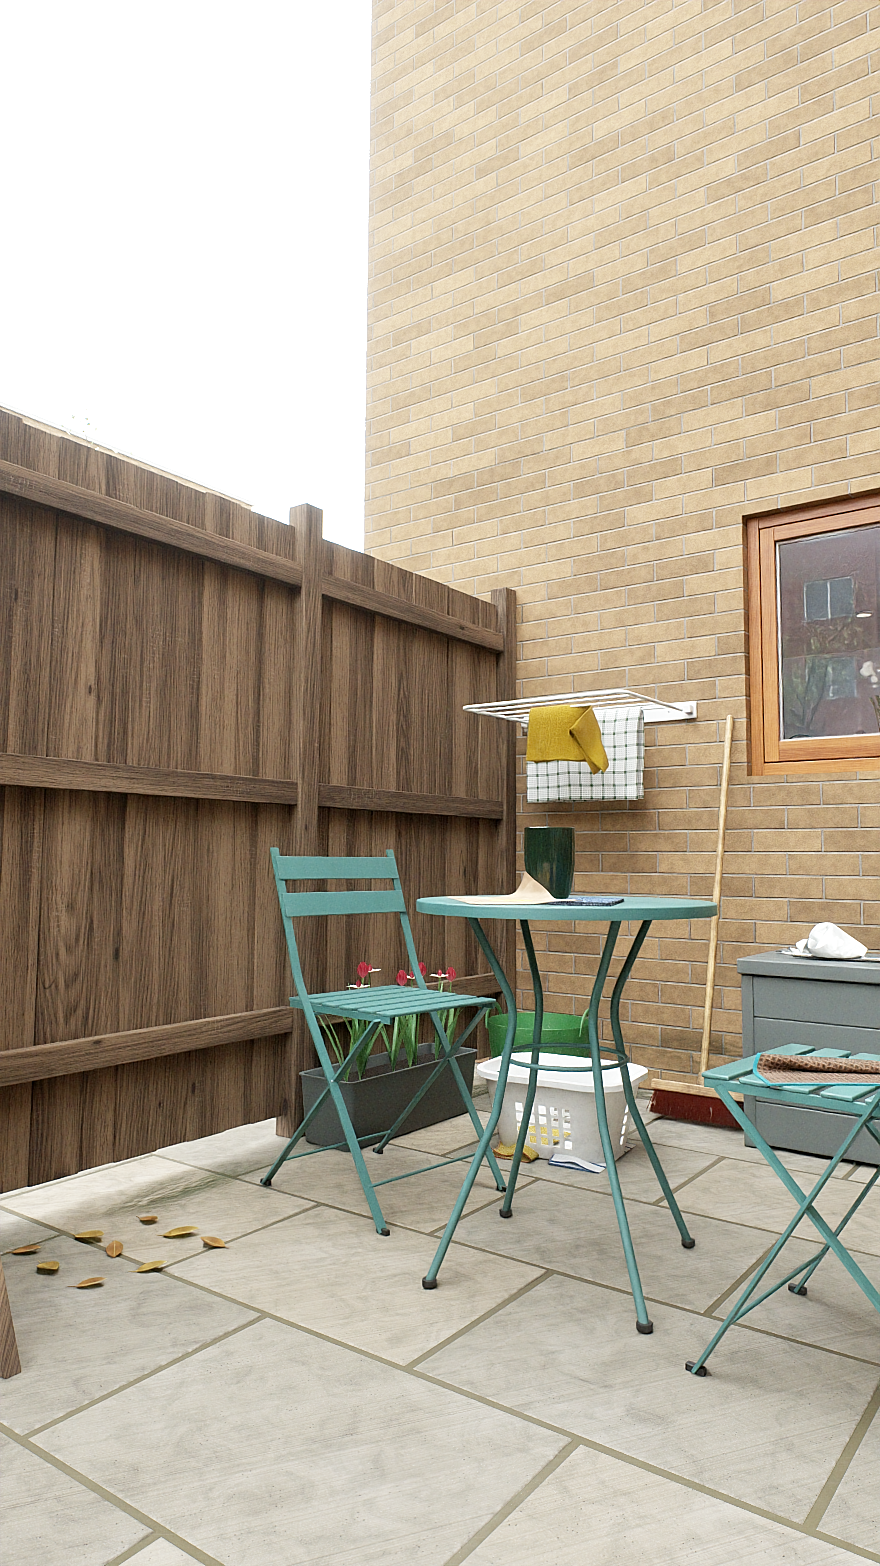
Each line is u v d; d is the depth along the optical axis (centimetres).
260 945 276.4
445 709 355.1
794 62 337.2
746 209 343.5
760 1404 143.8
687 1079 332.6
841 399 319.2
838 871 308.8
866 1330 166.9
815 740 320.1
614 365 370.1
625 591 360.4
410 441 427.5
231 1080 266.7
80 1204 224.8
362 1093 268.3
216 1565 110.6
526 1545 114.0
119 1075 237.6
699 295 351.6
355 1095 266.1
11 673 220.7
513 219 403.4
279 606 288.6
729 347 343.4
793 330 330.3
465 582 404.1
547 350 388.6
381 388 440.1
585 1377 151.1
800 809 317.1
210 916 262.4
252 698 279.3
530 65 404.2
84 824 233.0
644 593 355.8
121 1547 113.0
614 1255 197.8
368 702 320.5
